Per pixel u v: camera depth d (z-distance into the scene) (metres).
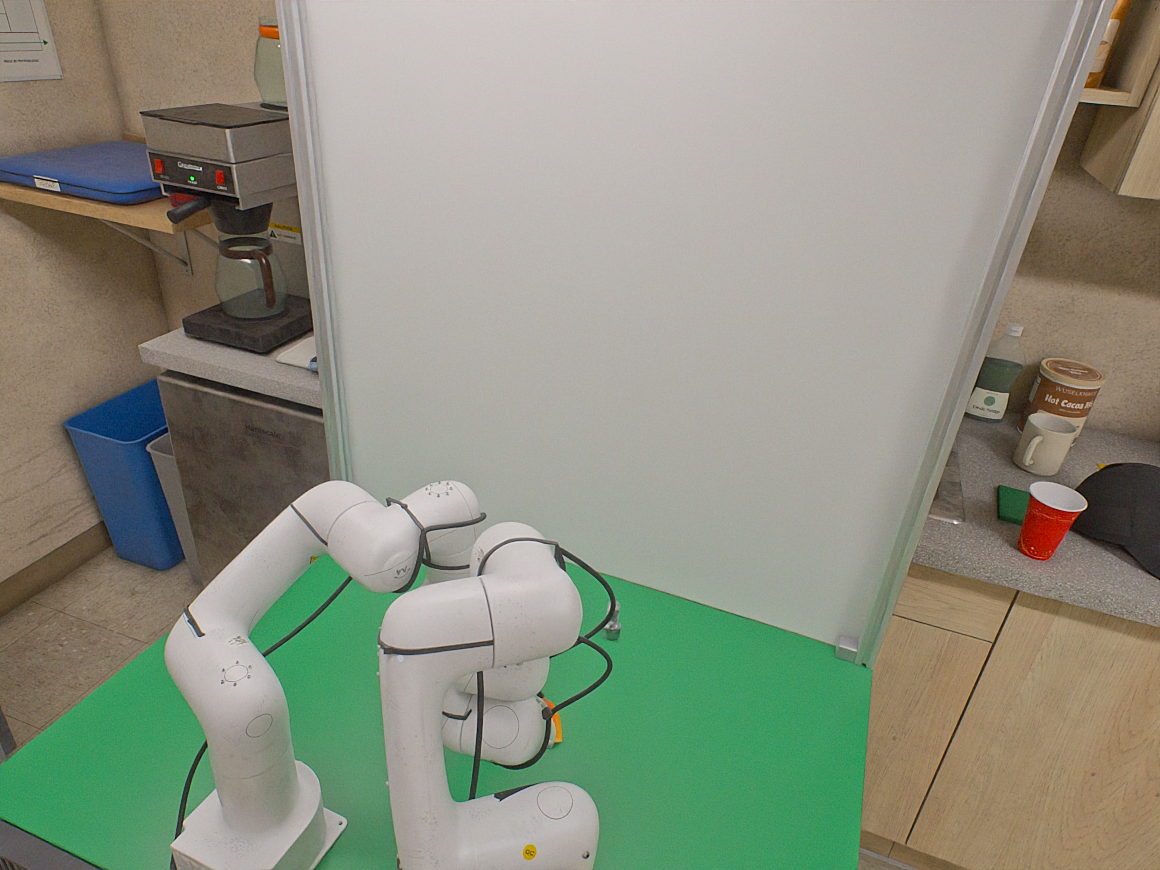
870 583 1.205
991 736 1.424
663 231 1.075
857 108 0.925
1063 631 1.283
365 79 1.136
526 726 0.825
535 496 1.372
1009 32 0.843
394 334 1.325
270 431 1.653
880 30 0.883
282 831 0.857
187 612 0.840
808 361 1.083
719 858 0.948
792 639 1.285
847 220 0.984
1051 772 1.415
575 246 1.133
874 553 1.179
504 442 1.343
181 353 1.654
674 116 1.003
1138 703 1.296
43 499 2.216
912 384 1.046
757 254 1.043
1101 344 1.597
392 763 0.634
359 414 1.437
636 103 1.013
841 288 1.023
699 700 1.157
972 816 1.522
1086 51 0.804
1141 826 1.401
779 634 1.293
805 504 1.185
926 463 1.056
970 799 1.505
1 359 2.014
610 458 1.277
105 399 2.328
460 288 1.236
